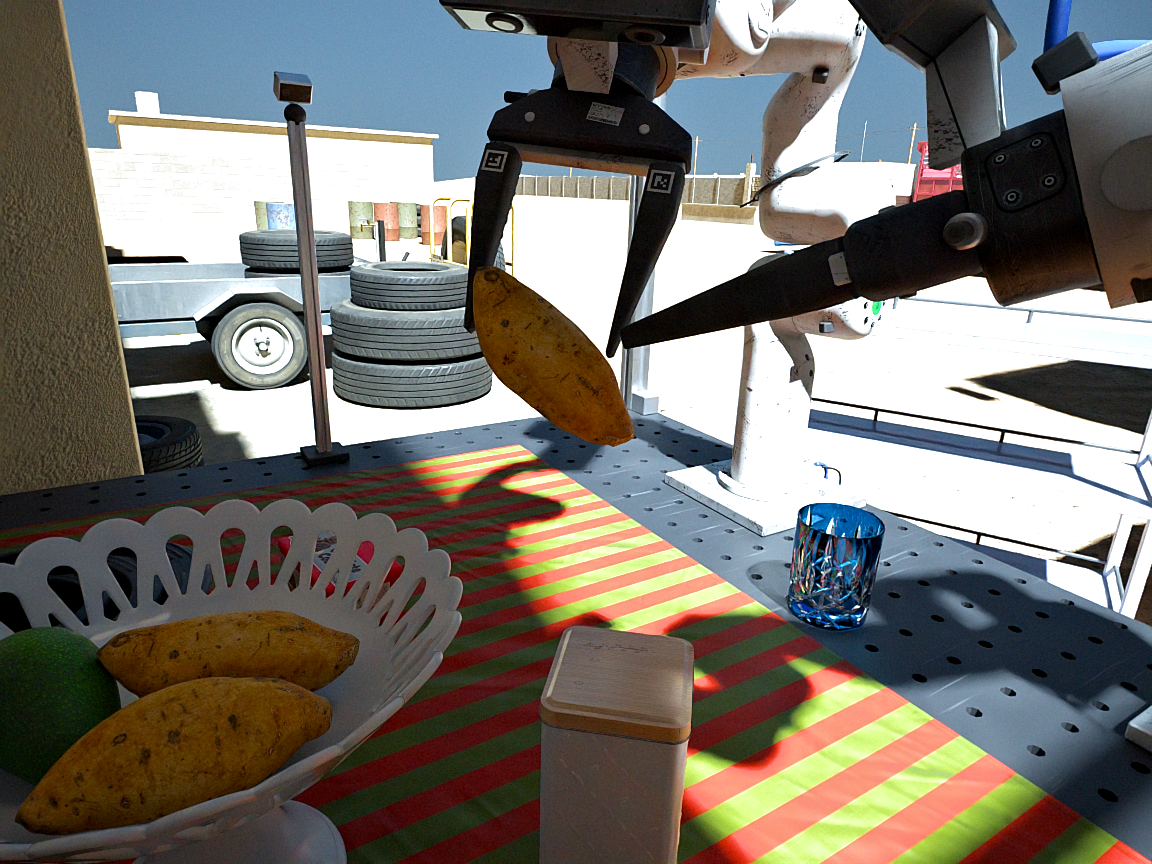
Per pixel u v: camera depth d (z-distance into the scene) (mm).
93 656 337
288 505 484
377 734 548
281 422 4107
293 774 263
